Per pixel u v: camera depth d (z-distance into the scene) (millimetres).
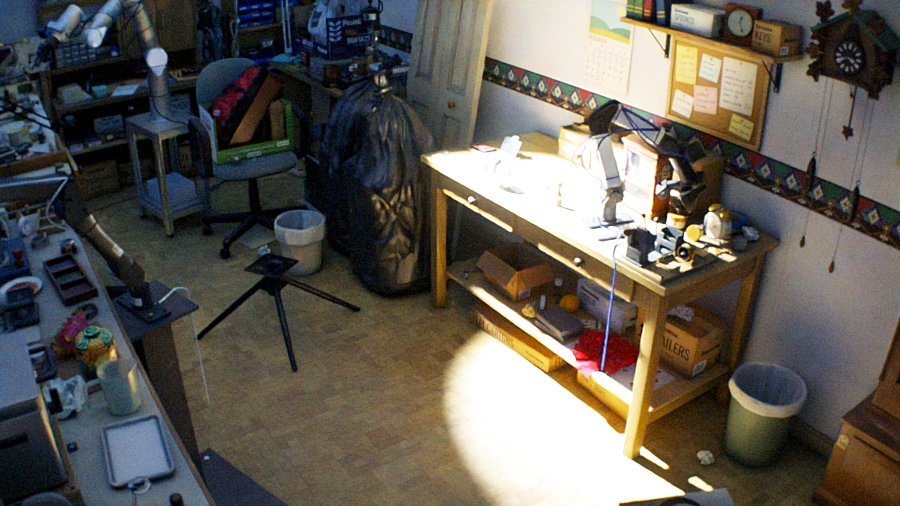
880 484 2216
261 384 3085
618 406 2934
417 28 4047
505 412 2966
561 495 2562
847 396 2562
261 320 3518
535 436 2840
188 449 2217
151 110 4112
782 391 2712
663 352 2916
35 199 1650
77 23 3522
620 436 2838
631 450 2700
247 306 3625
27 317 1826
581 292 3279
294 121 5342
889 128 2185
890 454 2177
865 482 2267
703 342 2789
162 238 4261
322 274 3921
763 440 2578
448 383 3128
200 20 4921
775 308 2764
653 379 2572
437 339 3414
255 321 3509
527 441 2815
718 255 2538
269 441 2775
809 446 2750
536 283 3280
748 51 2358
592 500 2538
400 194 3510
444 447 2779
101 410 1545
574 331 3078
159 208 4275
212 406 2942
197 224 4432
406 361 3260
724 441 2750
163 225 4416
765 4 2448
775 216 2665
